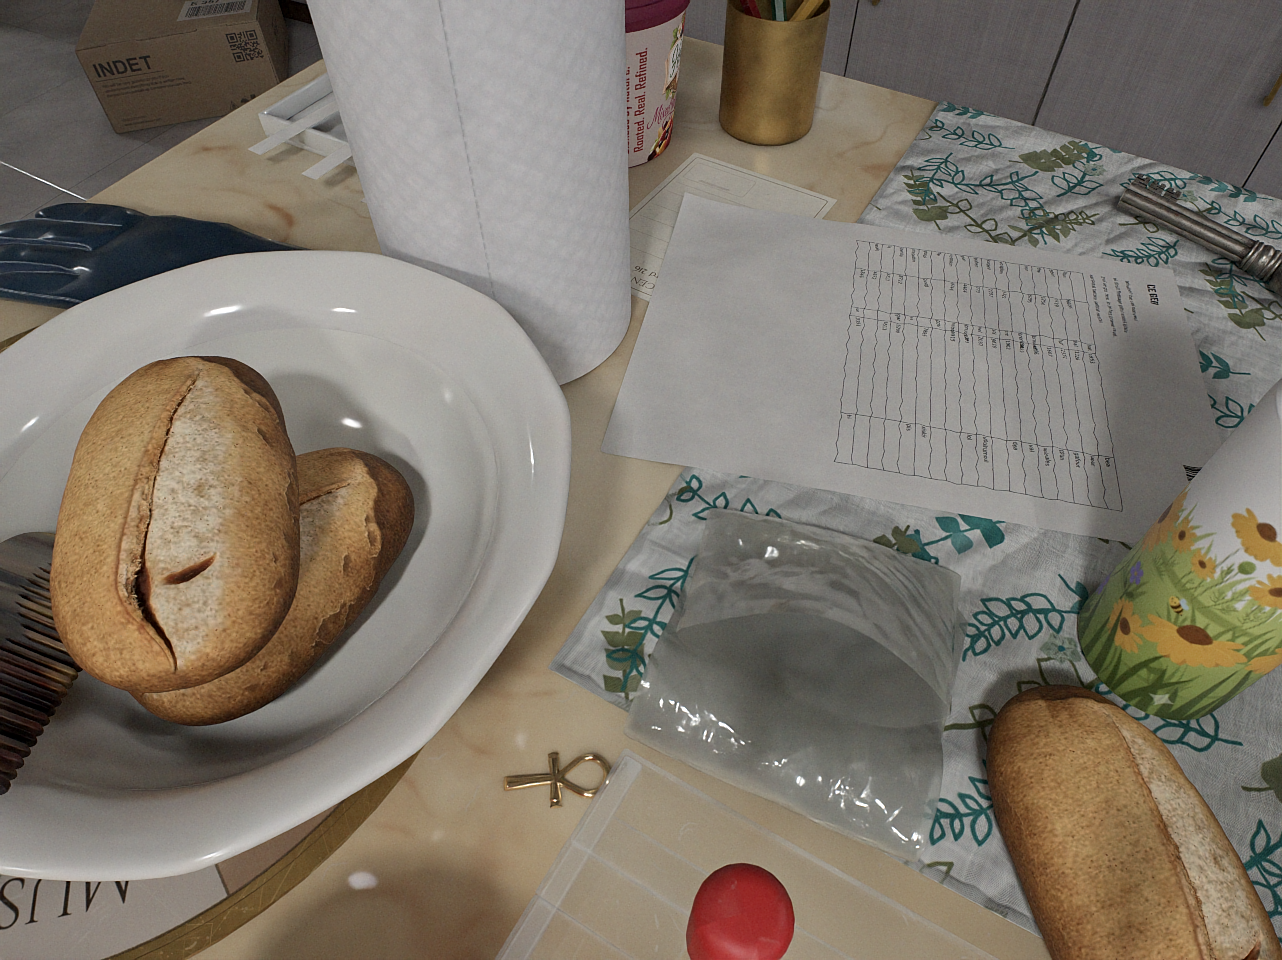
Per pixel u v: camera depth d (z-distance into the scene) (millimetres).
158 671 228
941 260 476
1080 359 425
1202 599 258
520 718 311
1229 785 289
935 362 424
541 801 291
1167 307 451
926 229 496
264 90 2374
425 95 289
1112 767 251
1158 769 252
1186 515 262
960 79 1795
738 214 505
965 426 397
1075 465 381
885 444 390
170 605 228
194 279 340
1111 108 1672
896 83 1877
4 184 2202
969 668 320
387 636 311
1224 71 1517
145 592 231
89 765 248
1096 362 424
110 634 225
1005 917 265
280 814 205
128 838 202
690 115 582
